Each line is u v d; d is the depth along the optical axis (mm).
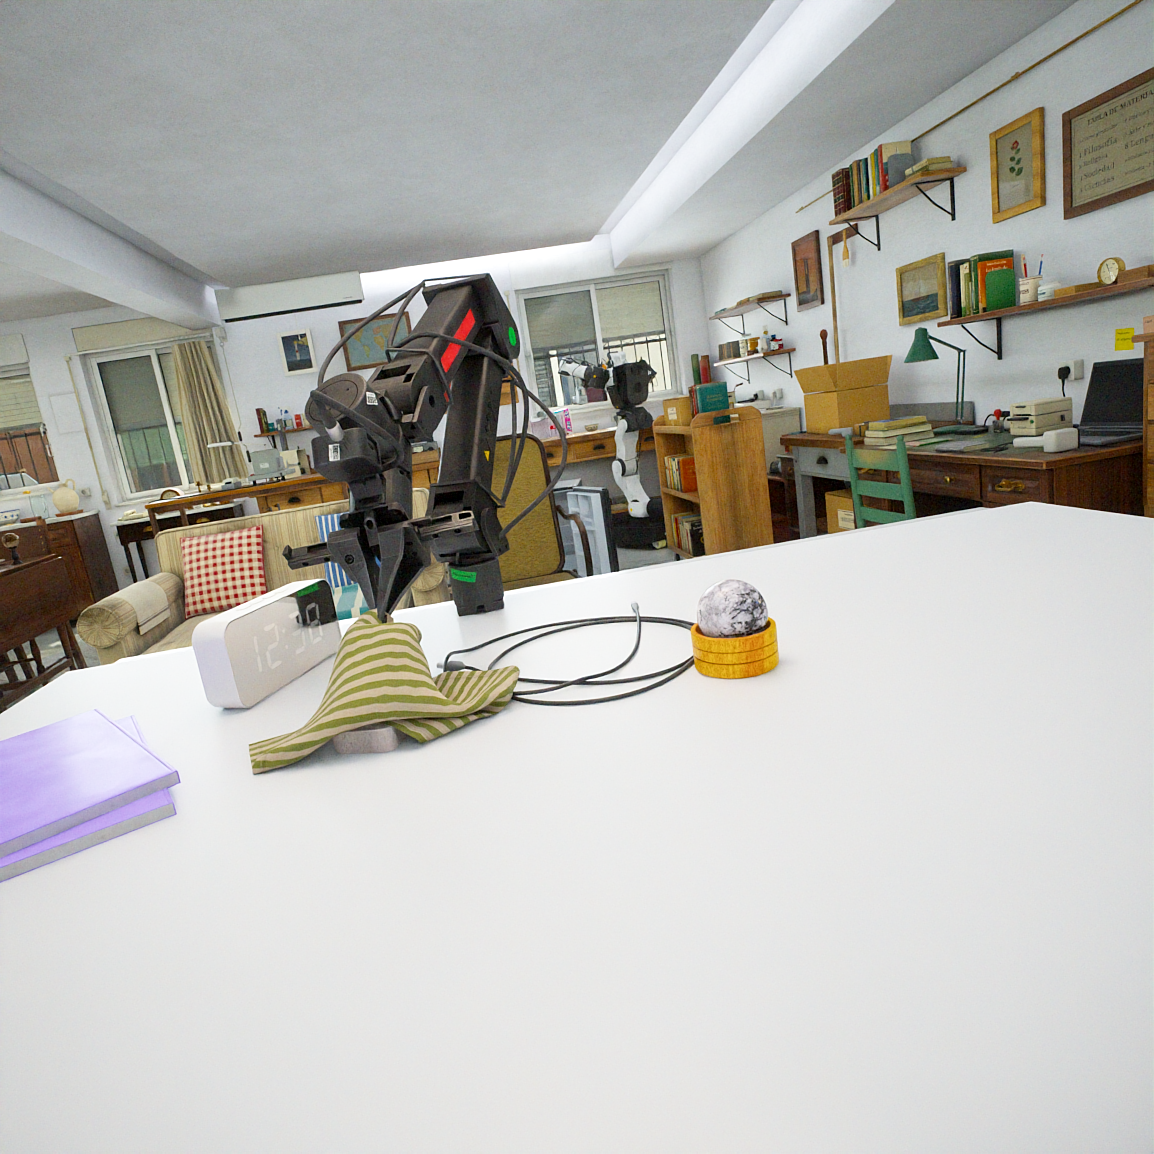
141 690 774
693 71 3127
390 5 2295
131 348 6191
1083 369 2792
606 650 672
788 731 466
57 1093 275
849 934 291
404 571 663
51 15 2083
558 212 5073
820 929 296
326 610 786
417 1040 273
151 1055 286
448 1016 282
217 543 3518
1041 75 2752
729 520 4142
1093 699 443
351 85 2774
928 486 2794
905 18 2478
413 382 721
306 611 753
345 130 3169
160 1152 244
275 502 5851
